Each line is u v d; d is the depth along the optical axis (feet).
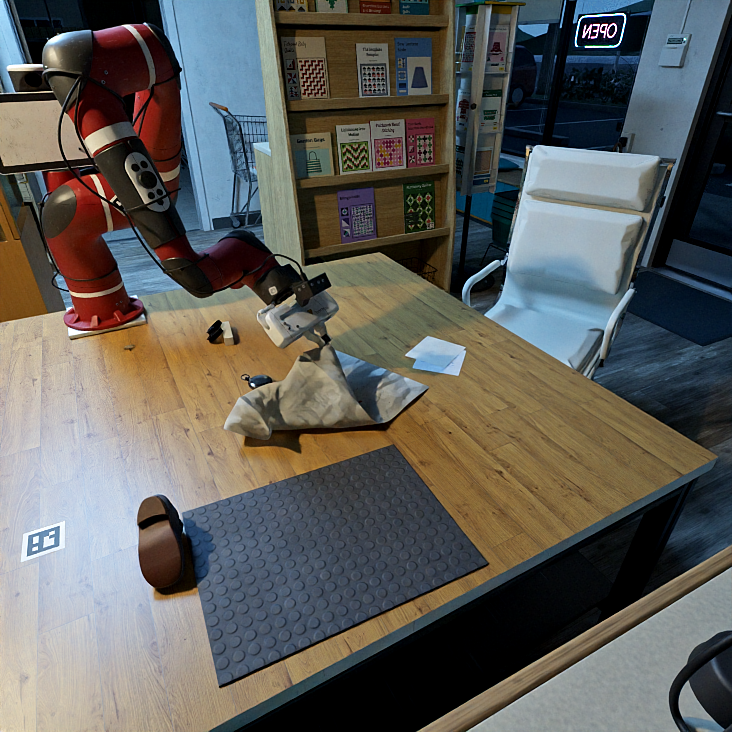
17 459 3.103
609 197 5.659
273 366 4.009
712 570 1.685
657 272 11.951
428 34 8.513
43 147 3.834
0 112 3.603
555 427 3.353
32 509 2.764
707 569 1.688
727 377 8.122
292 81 7.812
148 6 20.597
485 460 3.085
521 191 6.368
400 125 8.785
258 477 2.967
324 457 3.111
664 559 5.228
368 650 2.154
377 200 9.142
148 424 3.390
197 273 3.257
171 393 3.696
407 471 2.993
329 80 8.074
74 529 2.648
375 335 4.440
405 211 9.445
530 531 2.629
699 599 1.598
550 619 3.873
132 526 2.664
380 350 4.218
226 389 3.738
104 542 2.577
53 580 2.393
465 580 2.388
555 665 1.426
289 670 2.043
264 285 3.488
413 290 5.269
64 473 2.999
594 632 1.507
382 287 5.337
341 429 3.341
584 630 4.591
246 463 3.068
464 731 1.297
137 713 1.912
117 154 2.925
